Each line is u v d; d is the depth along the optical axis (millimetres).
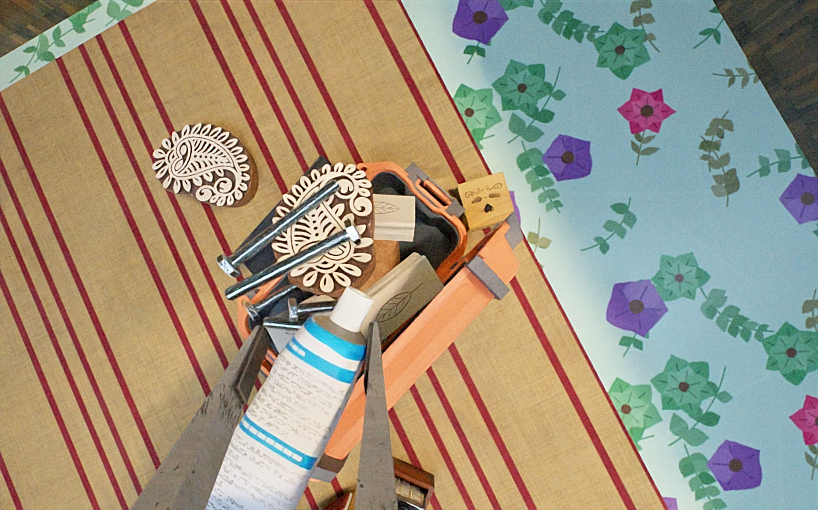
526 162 427
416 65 441
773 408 396
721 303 404
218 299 454
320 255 296
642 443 407
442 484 424
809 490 391
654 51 418
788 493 392
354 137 445
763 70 399
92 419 464
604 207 418
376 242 372
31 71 487
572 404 414
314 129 450
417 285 343
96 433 463
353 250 303
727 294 404
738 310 402
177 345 457
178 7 470
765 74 399
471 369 424
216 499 147
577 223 420
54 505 465
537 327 419
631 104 418
